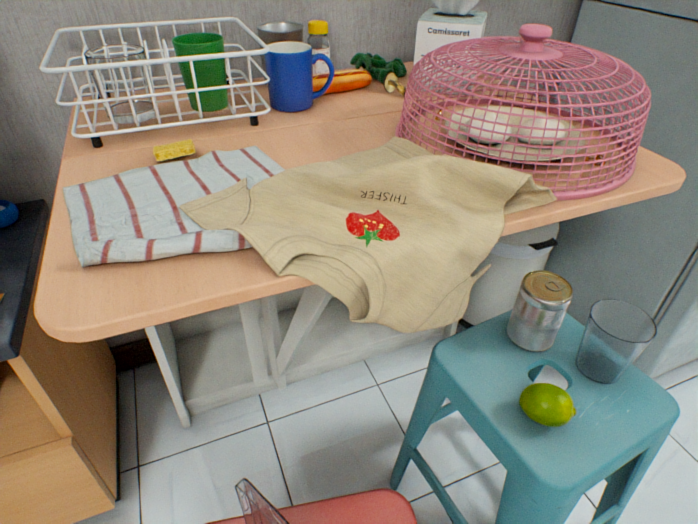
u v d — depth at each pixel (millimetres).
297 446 1073
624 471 797
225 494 984
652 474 1027
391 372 1245
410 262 477
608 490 851
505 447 609
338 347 1216
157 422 1119
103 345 1105
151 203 537
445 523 942
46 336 756
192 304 409
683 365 1273
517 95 856
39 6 747
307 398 1177
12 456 739
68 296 411
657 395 665
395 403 1168
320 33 869
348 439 1088
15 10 739
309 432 1101
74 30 760
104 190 559
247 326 990
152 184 573
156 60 608
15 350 609
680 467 1041
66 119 856
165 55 792
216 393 1105
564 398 595
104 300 408
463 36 791
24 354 656
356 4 935
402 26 998
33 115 832
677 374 1248
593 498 985
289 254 437
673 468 1039
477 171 497
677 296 1040
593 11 1072
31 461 743
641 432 616
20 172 878
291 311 1321
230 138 688
